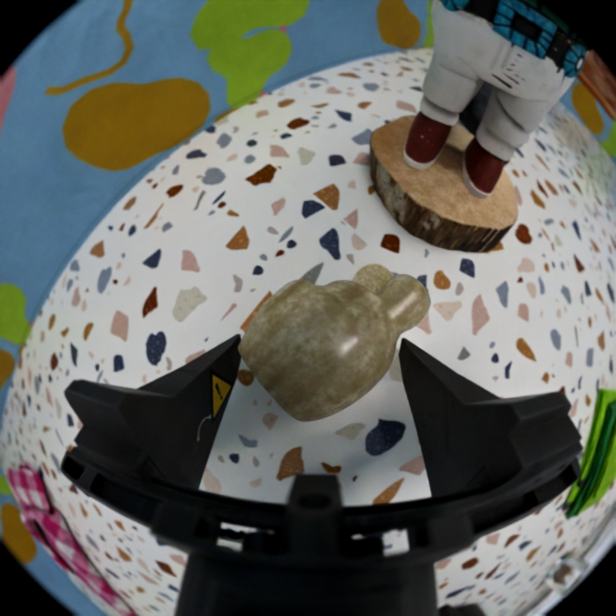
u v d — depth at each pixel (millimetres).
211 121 185
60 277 170
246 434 134
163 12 58
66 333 156
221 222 163
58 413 141
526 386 125
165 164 183
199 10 73
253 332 112
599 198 152
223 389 106
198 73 131
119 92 98
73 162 112
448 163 127
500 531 100
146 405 59
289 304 110
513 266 143
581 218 148
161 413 66
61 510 116
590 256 139
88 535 111
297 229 157
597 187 156
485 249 140
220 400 103
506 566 84
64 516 114
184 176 176
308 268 151
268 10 101
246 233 159
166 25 71
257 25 114
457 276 144
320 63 191
